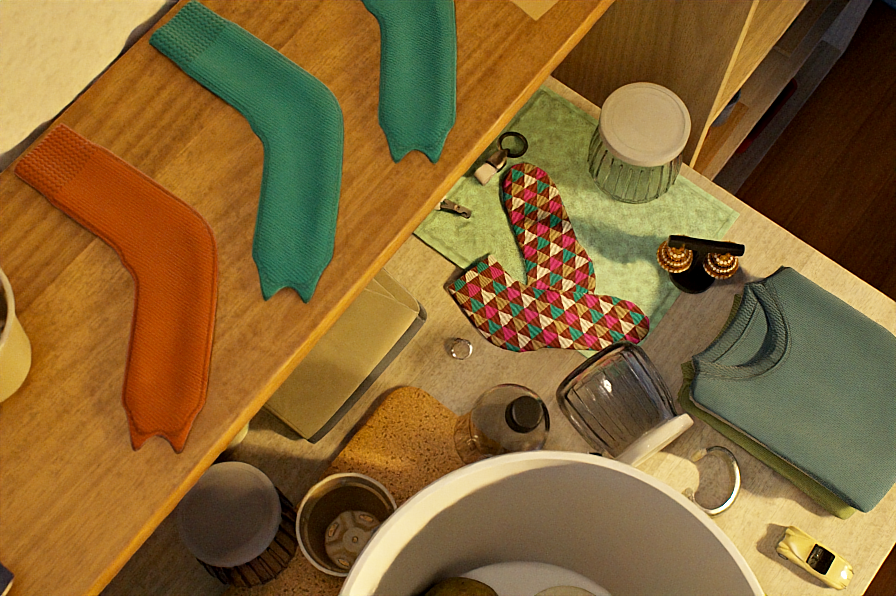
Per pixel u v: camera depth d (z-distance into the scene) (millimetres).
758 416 1158
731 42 1200
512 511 972
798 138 2254
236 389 775
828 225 2184
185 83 864
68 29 811
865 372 1179
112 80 866
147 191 824
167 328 787
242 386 776
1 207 827
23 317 795
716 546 828
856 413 1165
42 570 732
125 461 757
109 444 762
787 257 1289
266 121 846
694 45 1244
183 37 869
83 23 820
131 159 841
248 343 788
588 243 1292
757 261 1287
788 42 1829
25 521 743
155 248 809
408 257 1291
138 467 756
